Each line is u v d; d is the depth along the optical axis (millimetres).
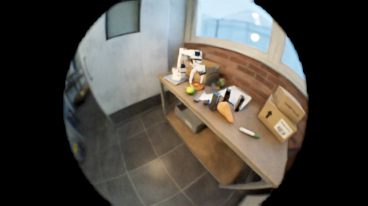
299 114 152
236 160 691
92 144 723
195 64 383
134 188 523
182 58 512
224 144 852
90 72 475
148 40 759
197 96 522
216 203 457
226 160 705
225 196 511
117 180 518
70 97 892
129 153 848
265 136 304
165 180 683
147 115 1381
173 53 1144
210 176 737
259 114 393
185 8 685
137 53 783
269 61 405
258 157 228
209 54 891
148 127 1205
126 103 1063
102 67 570
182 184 664
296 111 170
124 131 1080
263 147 259
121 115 1094
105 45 454
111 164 646
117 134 1012
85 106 1306
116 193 373
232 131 340
